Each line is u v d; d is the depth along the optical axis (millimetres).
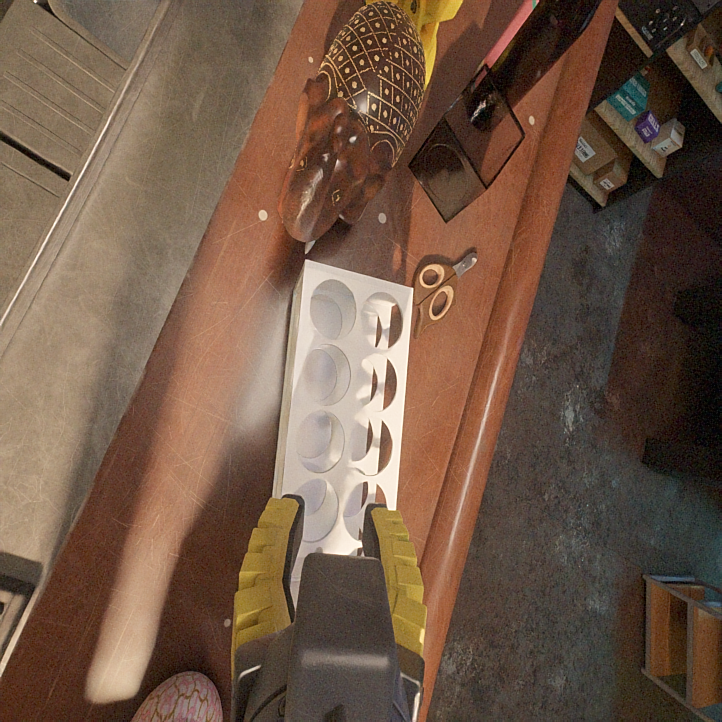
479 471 370
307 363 326
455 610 1605
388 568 134
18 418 274
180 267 317
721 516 2338
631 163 1894
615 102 1564
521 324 398
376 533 156
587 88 449
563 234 1936
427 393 377
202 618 292
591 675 1886
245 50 345
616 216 2094
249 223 316
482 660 1647
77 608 264
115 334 298
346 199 243
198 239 323
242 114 341
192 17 329
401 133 250
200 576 293
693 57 1334
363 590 75
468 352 398
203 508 295
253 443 311
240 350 310
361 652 63
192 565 291
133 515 277
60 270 286
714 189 2142
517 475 1763
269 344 319
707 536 2280
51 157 485
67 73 495
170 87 320
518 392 1784
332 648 63
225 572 300
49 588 258
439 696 1559
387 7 237
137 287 305
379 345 311
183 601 288
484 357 396
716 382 2378
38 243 269
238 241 313
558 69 464
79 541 265
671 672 2009
